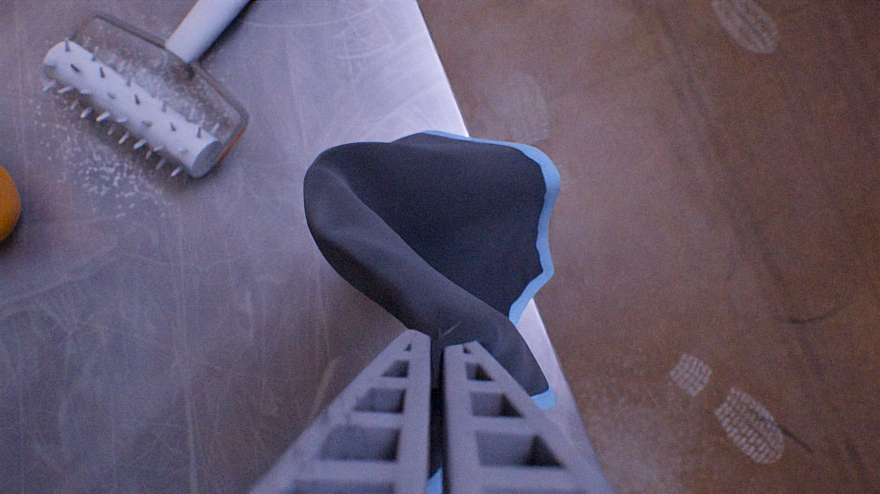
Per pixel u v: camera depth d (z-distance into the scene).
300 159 0.442
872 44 1.411
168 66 0.447
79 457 0.417
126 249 0.432
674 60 1.398
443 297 0.110
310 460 0.061
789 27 1.411
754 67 1.400
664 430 1.311
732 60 1.400
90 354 0.424
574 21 1.403
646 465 1.303
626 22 1.405
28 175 0.437
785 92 1.395
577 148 1.372
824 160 1.380
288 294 0.431
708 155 1.376
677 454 1.307
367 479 0.058
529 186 0.209
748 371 1.328
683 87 1.392
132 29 0.424
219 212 0.436
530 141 1.371
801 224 1.364
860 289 1.351
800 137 1.385
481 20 1.399
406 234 0.209
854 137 1.387
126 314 0.428
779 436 1.315
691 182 1.369
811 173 1.376
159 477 0.417
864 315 1.345
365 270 0.134
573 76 1.389
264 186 0.439
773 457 1.310
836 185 1.375
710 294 1.344
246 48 0.449
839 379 1.330
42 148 0.439
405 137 0.277
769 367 1.330
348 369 0.427
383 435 0.070
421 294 0.112
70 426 0.419
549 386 0.151
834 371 1.331
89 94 0.406
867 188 1.375
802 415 1.320
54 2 0.450
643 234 1.355
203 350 0.426
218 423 0.421
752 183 1.371
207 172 0.439
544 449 0.067
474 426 0.071
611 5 1.409
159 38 0.427
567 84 1.387
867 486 1.308
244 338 0.428
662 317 1.336
